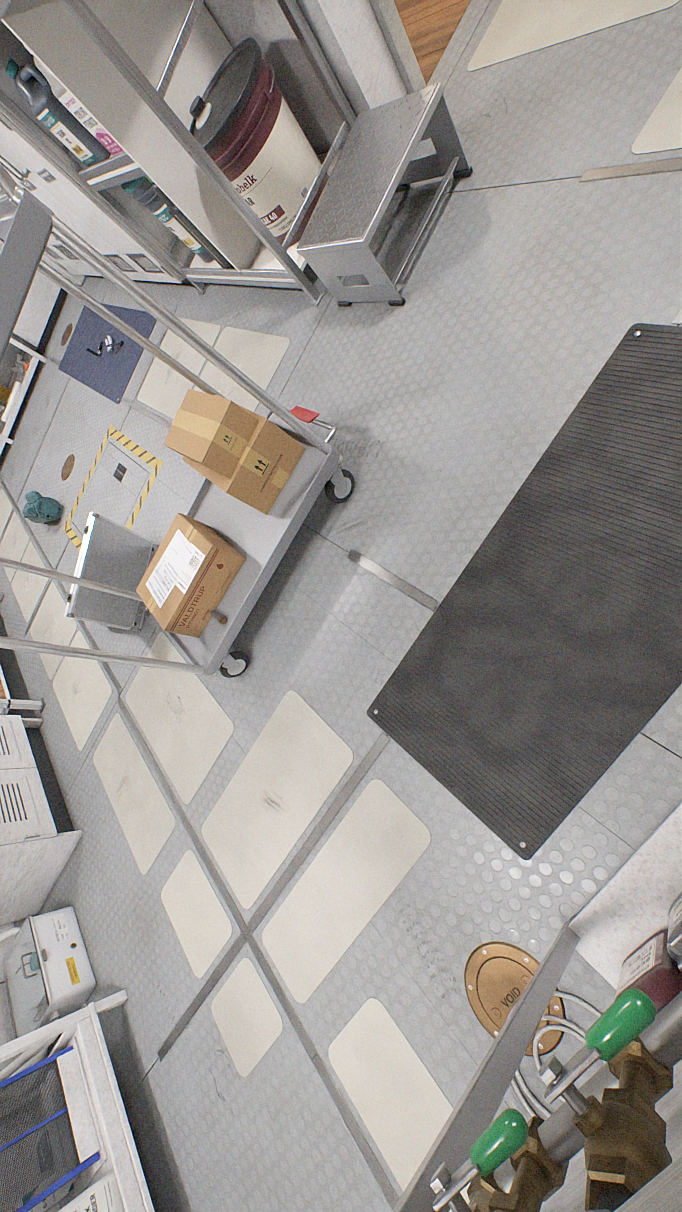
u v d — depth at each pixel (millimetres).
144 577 1405
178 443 1186
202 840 1414
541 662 902
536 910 829
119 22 1208
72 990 1551
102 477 2446
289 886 1177
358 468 1309
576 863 805
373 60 1246
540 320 1047
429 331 1244
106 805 1794
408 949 958
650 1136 216
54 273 989
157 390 2227
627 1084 256
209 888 1353
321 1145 993
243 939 1235
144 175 1419
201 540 1249
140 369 2409
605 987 748
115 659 1088
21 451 3522
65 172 1692
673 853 690
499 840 890
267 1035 1130
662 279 902
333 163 1503
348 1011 1014
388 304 1361
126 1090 1410
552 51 1170
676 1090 309
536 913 828
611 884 729
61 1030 1333
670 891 684
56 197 1950
